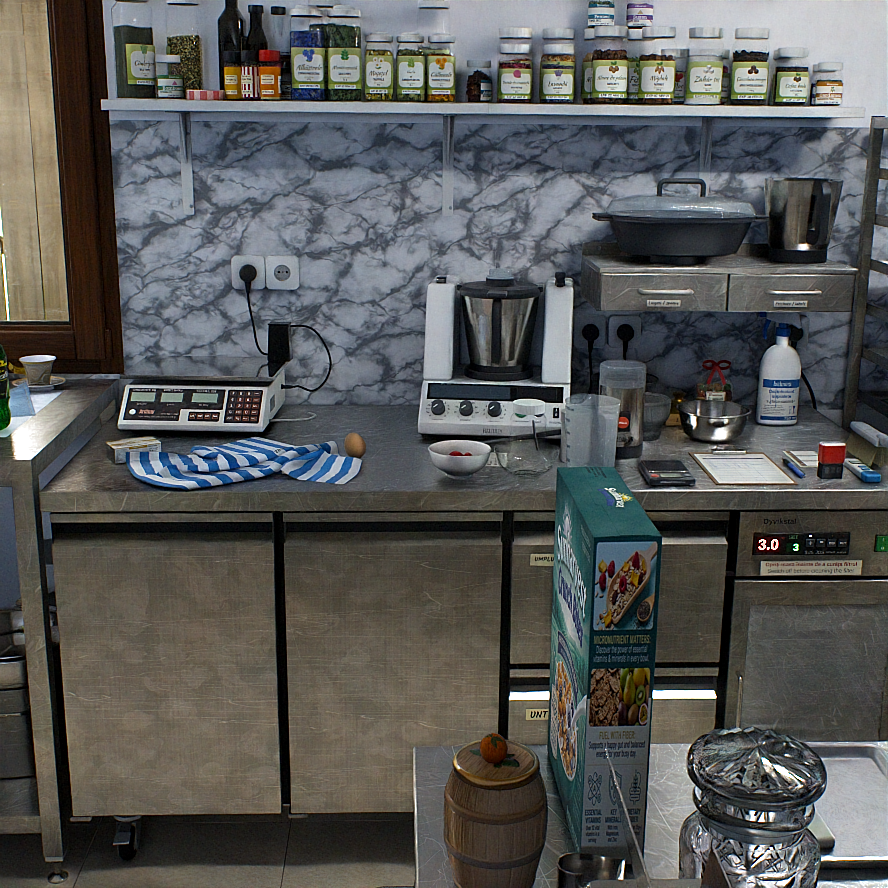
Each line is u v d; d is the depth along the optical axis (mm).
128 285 2913
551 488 2332
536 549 2360
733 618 2414
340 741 2450
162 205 2868
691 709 2462
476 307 2695
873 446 2533
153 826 2695
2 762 2572
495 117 2847
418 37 2626
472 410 2664
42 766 2421
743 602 2406
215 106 2622
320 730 2442
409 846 2630
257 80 2640
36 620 2341
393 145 2853
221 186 2862
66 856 2582
